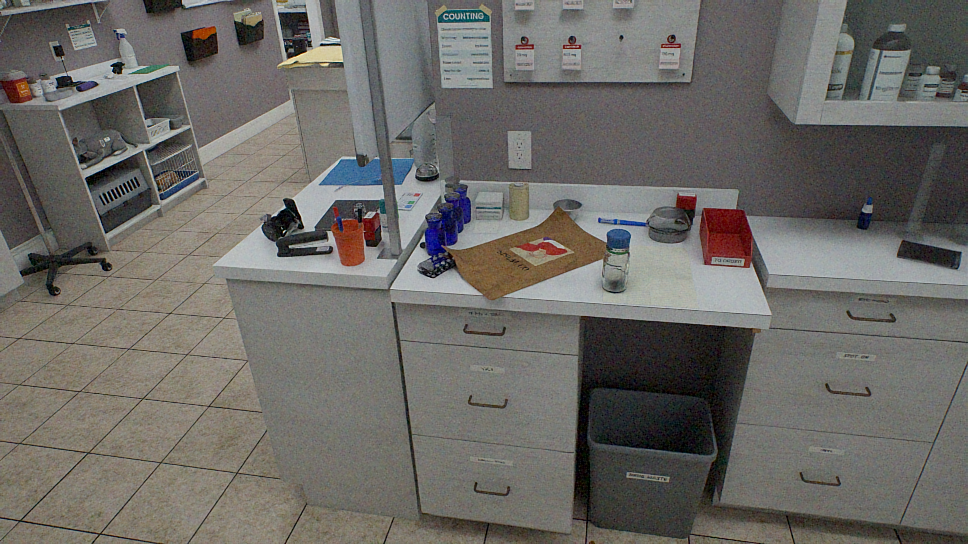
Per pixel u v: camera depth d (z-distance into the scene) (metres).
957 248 1.562
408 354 1.616
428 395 1.672
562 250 1.638
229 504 2.098
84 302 3.333
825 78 1.307
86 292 3.431
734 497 1.876
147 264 3.698
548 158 1.823
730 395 1.830
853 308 1.510
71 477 2.234
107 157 3.937
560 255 1.613
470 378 1.614
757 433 1.746
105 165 3.804
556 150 1.807
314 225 1.850
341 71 4.217
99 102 4.093
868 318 1.482
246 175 5.025
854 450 1.709
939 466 1.680
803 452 1.746
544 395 1.593
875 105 1.313
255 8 5.952
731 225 1.669
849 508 1.810
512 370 1.574
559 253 1.623
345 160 2.366
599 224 1.774
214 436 2.389
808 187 1.716
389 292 1.589
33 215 3.418
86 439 2.404
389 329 1.648
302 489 2.142
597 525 1.951
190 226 4.168
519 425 1.659
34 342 3.013
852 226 1.696
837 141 1.644
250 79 5.940
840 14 1.246
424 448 1.773
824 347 1.576
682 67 1.618
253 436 2.380
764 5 1.526
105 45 4.221
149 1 4.524
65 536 2.011
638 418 1.989
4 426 2.489
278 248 1.665
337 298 1.632
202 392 2.625
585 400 2.230
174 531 2.010
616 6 1.554
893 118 1.318
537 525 1.836
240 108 5.807
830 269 1.496
